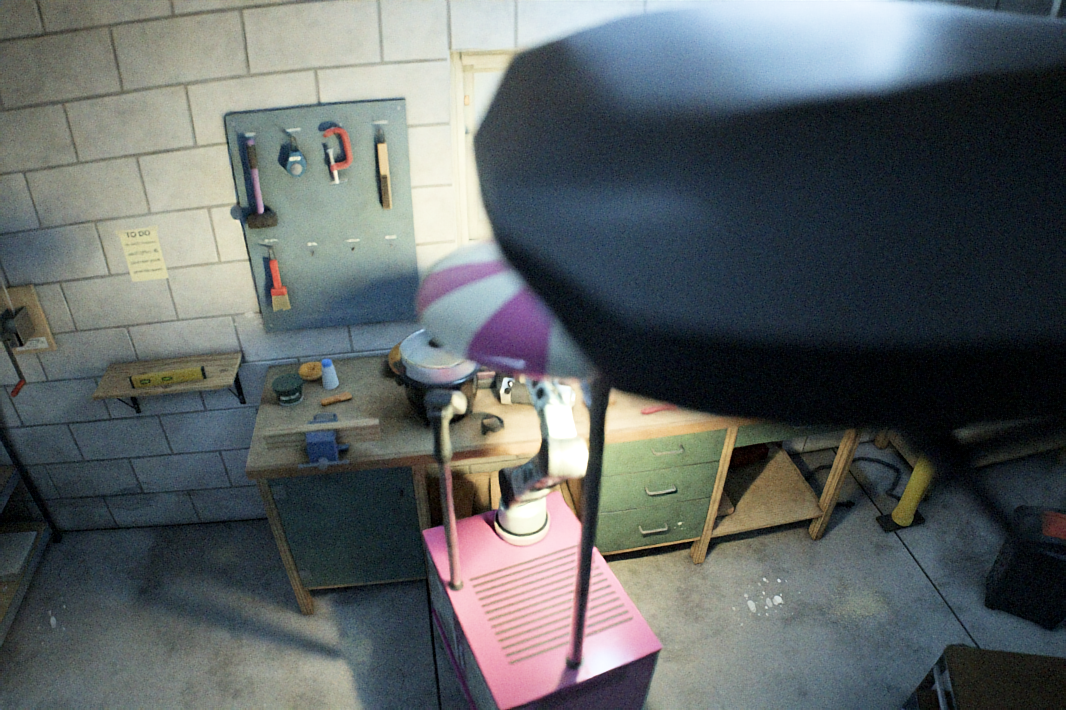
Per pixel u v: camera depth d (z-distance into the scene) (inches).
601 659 73.75
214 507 119.91
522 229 23.77
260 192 88.12
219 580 110.46
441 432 67.81
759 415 21.15
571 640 70.60
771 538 120.13
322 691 93.86
